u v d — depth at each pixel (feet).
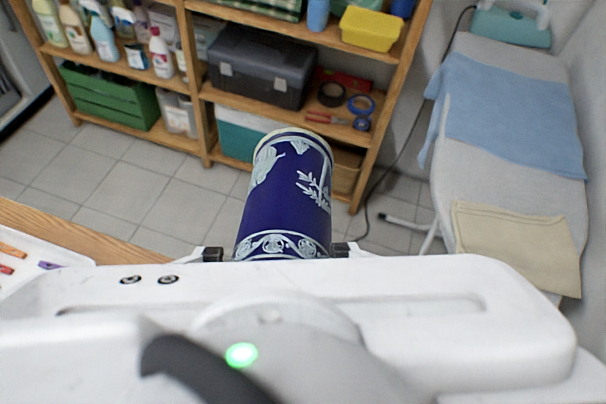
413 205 6.395
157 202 5.990
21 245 2.244
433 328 0.373
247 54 4.767
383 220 6.173
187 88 5.192
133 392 0.255
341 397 0.209
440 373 0.344
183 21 4.307
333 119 5.098
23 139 6.457
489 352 0.345
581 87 3.613
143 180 6.199
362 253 0.652
